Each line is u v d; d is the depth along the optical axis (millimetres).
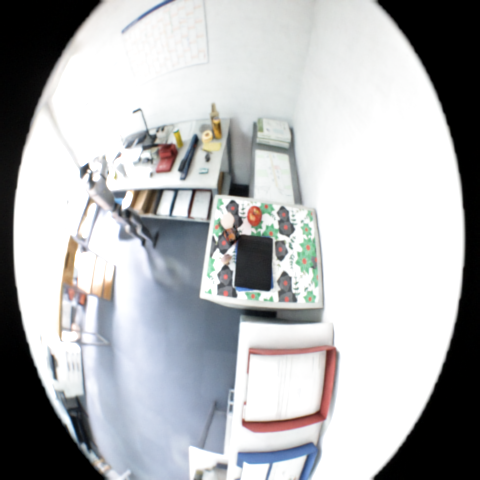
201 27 533
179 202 1620
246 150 1522
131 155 1042
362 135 314
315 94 633
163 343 1345
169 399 1104
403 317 141
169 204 1615
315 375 382
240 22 517
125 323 1375
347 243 442
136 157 1020
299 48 602
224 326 1441
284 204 731
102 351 1161
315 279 597
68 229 1245
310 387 367
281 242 659
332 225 561
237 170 1785
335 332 439
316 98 630
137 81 779
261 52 702
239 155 1590
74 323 1173
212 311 1494
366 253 330
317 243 657
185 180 948
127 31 318
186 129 1177
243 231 679
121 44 391
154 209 1546
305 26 439
